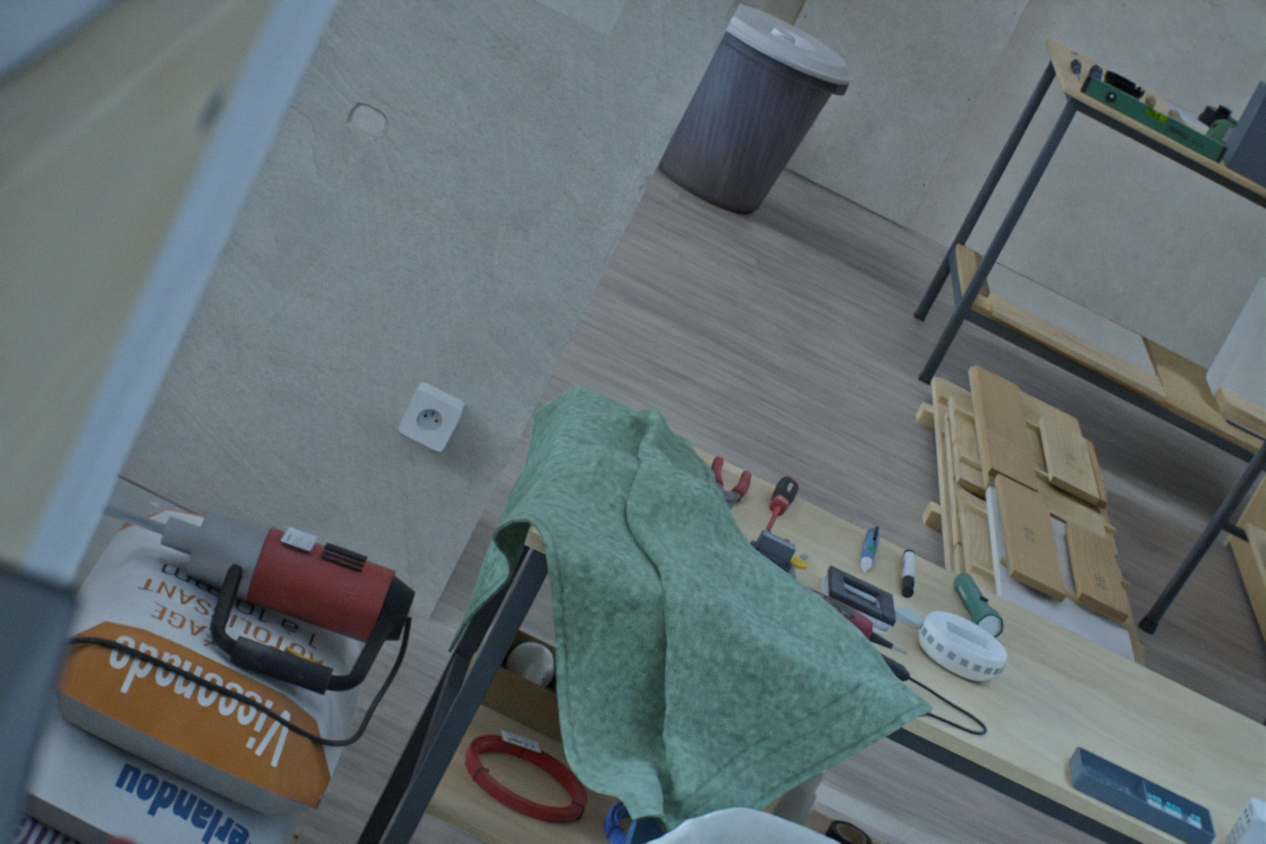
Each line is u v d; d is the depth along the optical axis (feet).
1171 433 27.519
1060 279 30.213
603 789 9.938
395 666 11.101
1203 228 29.954
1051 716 10.950
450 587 16.309
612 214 15.063
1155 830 10.381
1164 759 11.104
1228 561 24.404
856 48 29.504
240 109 2.611
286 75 2.884
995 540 20.073
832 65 26.730
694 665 10.182
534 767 11.315
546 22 14.796
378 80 14.939
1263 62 29.411
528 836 10.767
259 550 10.992
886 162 29.822
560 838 10.874
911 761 17.162
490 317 15.264
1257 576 23.489
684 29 14.760
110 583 10.992
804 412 22.508
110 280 1.799
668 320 23.024
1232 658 21.984
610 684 10.238
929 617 10.932
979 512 20.764
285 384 15.445
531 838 10.764
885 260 28.341
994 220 30.081
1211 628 22.430
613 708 10.245
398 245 15.185
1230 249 29.997
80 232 1.561
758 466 20.795
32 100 1.390
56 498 2.649
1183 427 24.917
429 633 15.623
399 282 15.242
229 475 15.614
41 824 10.709
